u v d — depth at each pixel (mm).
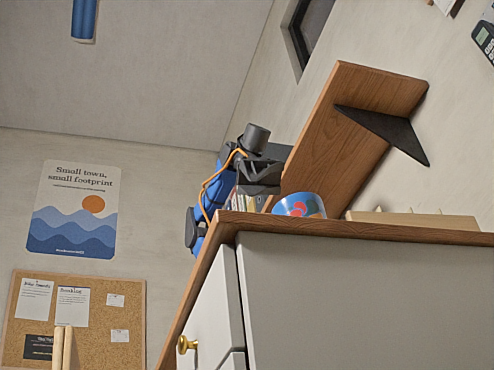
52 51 2607
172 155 3253
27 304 2264
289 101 2146
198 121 3164
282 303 551
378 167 1378
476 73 1002
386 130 1180
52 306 2302
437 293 629
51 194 2758
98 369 2169
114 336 2303
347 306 574
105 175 2972
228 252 601
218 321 581
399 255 655
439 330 588
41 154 2927
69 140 3071
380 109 1218
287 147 1748
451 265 672
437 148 1122
